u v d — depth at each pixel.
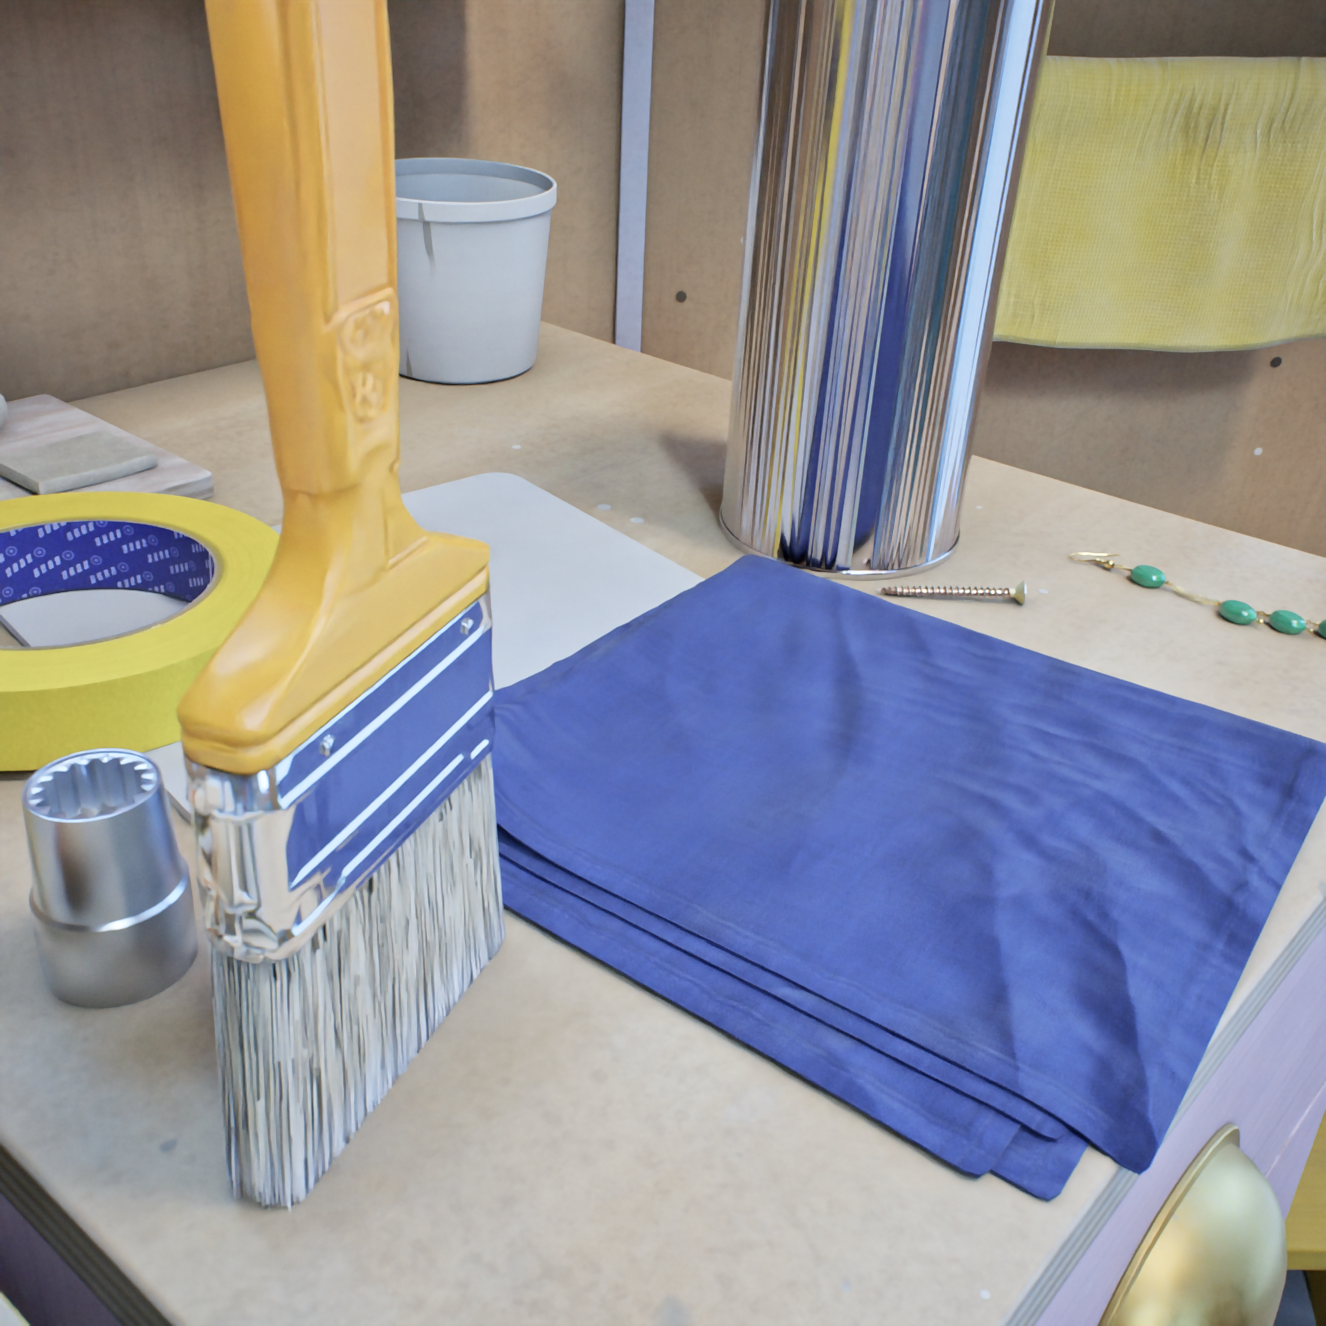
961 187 0.423
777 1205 0.260
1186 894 0.337
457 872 0.284
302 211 0.194
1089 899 0.333
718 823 0.352
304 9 0.183
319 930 0.239
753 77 0.777
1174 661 0.442
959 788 0.369
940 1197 0.264
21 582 0.435
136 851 0.284
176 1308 0.239
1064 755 0.385
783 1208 0.260
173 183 0.600
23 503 0.443
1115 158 0.744
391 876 0.258
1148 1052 0.294
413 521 0.238
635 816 0.353
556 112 0.746
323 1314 0.239
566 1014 0.299
